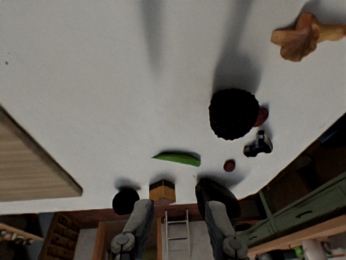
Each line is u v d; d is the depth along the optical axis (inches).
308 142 9.17
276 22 4.58
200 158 9.58
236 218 11.10
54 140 7.50
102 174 10.11
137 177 10.73
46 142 7.56
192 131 7.75
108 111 6.48
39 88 5.53
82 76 5.33
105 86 5.66
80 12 4.09
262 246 58.95
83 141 7.70
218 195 10.75
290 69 5.70
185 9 4.20
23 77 5.21
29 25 4.21
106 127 7.13
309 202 41.24
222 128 5.45
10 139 6.54
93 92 5.80
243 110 5.19
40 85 5.45
